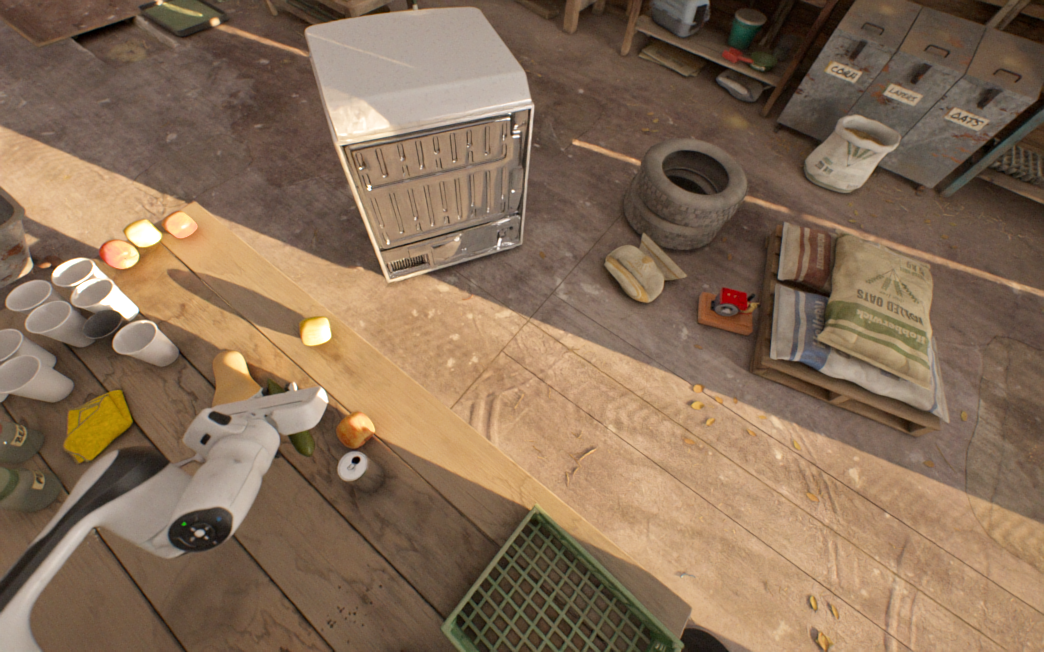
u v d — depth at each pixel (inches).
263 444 25.94
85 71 114.92
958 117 97.39
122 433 37.76
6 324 42.52
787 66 125.05
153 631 30.67
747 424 74.01
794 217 103.43
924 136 103.39
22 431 35.26
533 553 35.00
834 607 60.15
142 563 32.79
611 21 152.38
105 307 40.71
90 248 84.16
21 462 35.95
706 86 133.12
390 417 40.20
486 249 87.54
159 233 48.39
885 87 101.70
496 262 89.44
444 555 34.47
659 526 64.27
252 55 124.69
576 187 103.74
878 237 101.72
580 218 98.14
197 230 50.59
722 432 72.91
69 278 42.58
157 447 37.44
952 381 81.60
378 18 66.12
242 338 43.48
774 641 57.59
